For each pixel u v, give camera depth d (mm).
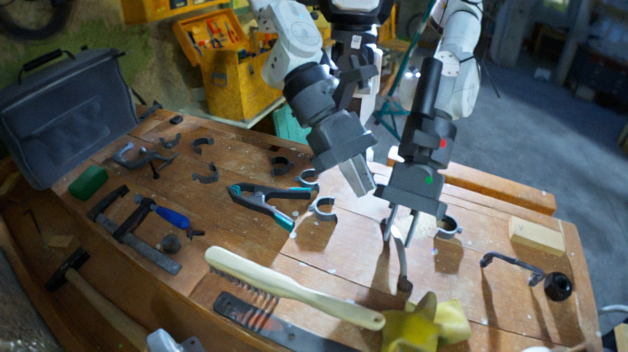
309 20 412
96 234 500
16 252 404
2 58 657
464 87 376
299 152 652
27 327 243
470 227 470
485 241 443
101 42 1030
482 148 2200
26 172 497
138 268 444
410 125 419
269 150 674
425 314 299
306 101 406
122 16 1075
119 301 415
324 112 412
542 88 3656
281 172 585
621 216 1495
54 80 490
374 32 725
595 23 2923
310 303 339
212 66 1262
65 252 484
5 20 596
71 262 440
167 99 1526
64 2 720
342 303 334
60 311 363
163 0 1065
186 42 1238
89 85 580
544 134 2449
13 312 238
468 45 431
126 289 435
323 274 411
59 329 303
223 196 541
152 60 1334
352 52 764
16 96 421
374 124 2470
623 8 2548
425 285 388
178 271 409
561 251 391
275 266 422
